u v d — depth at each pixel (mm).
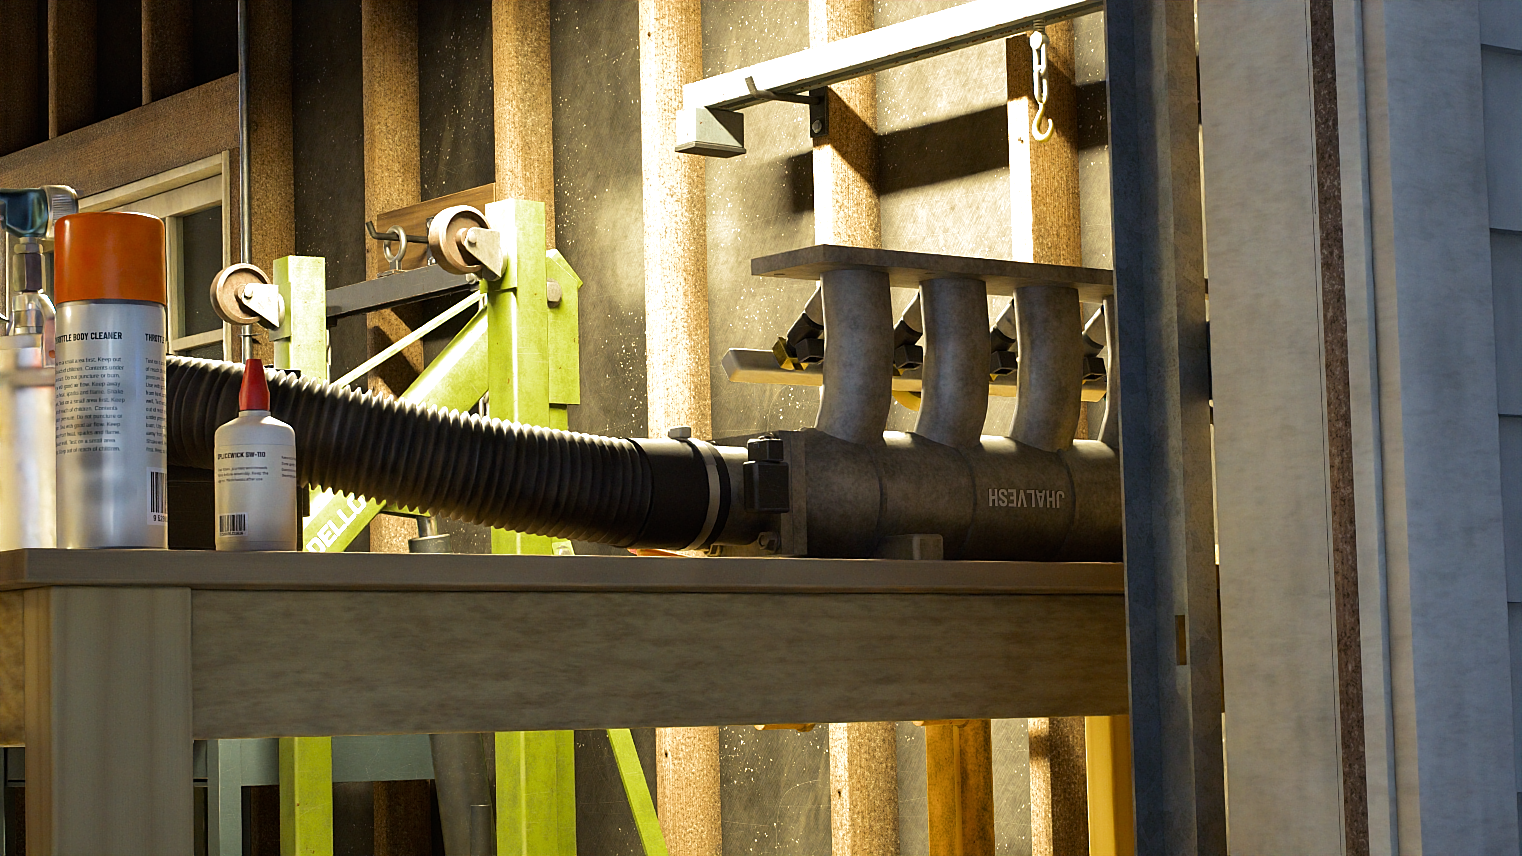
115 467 1877
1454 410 1934
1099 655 2373
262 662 1950
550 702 2075
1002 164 4367
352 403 2179
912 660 2263
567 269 4700
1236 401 2002
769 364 2425
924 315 2416
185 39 6212
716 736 4817
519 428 2217
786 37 4753
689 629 2148
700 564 2073
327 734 1974
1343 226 1938
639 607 2124
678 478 2251
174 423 2181
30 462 2053
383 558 1929
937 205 4472
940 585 2196
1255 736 1979
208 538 2318
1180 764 2062
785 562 2115
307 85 5861
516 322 4291
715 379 4860
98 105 6531
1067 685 2351
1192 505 2039
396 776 5003
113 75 6482
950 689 2282
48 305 2077
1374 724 1904
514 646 2062
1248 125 2003
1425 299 1927
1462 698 1915
